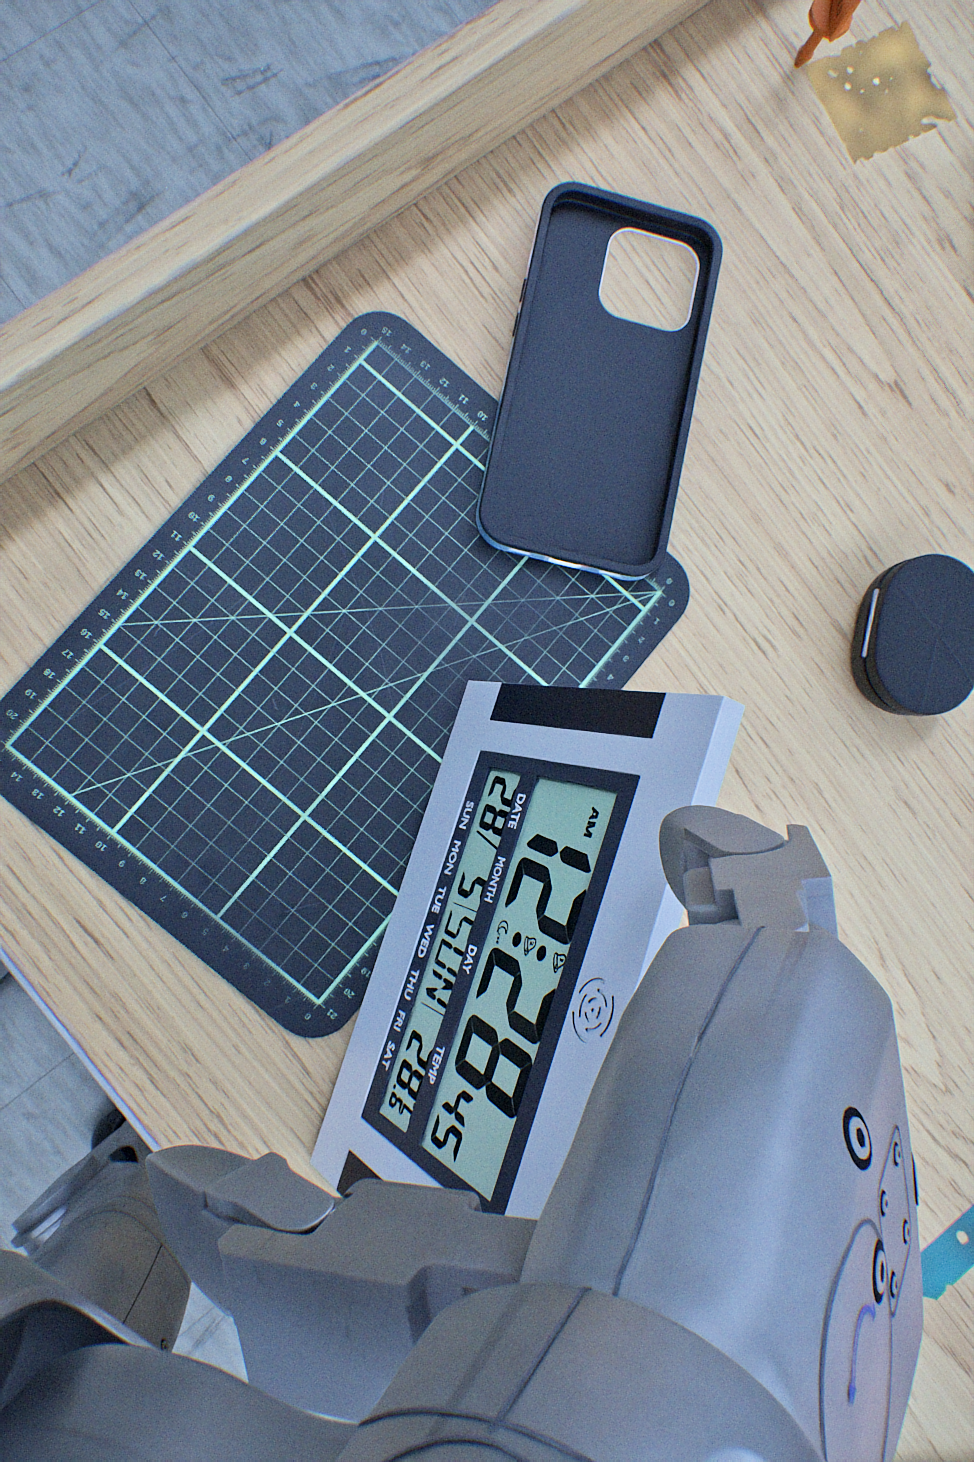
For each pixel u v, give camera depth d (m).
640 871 0.338
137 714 0.444
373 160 0.413
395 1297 0.169
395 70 0.405
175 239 0.390
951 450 0.502
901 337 0.502
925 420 0.501
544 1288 0.135
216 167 1.335
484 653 0.465
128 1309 0.646
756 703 0.482
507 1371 0.123
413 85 0.405
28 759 0.438
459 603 0.465
